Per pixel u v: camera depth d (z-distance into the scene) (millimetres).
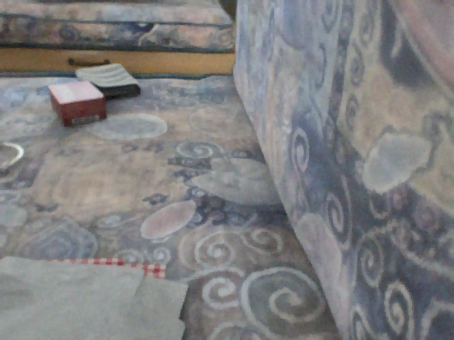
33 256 286
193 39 1182
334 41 224
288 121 308
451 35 138
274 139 361
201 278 273
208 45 1196
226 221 329
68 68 1195
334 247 242
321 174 258
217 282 271
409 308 164
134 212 334
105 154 425
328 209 244
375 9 182
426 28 150
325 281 263
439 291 147
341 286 233
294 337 240
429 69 149
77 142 452
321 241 268
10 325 219
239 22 587
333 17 224
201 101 583
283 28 324
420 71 154
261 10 443
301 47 277
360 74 199
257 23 468
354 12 201
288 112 308
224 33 1189
